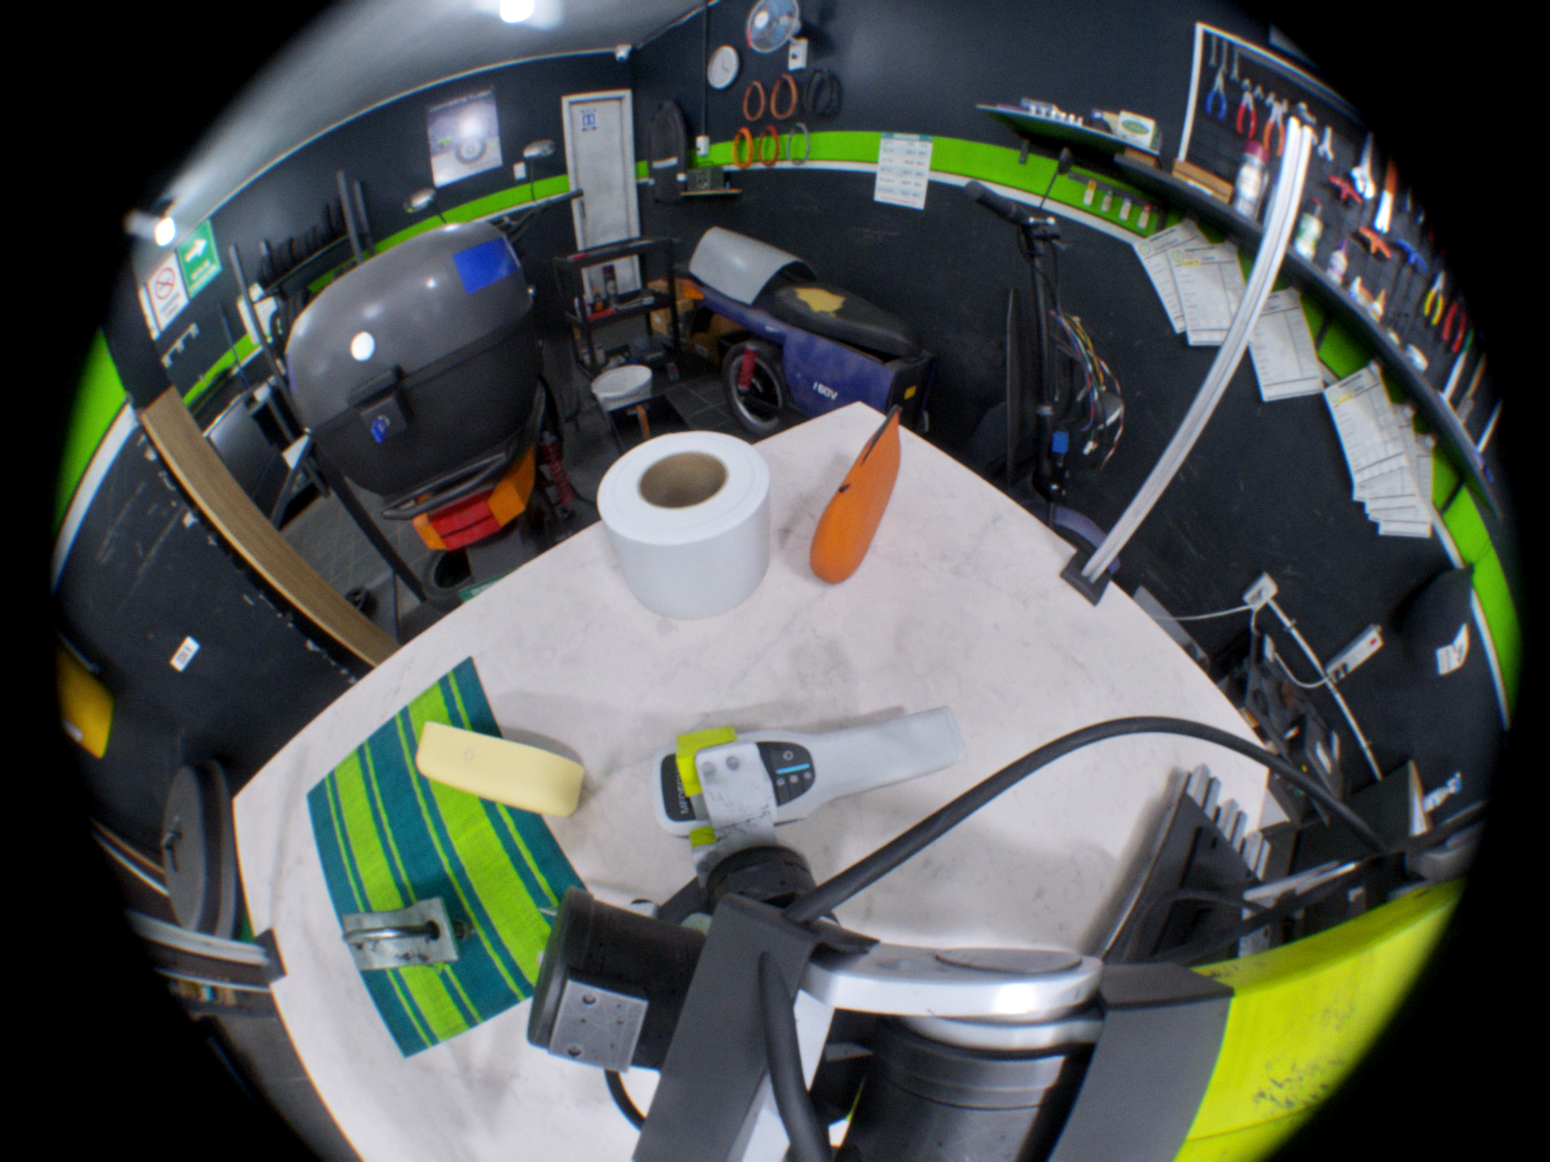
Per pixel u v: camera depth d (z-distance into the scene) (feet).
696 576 1.127
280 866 0.503
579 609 1.291
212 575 0.703
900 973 0.178
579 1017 0.181
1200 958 0.405
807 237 5.129
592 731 1.056
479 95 2.856
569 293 8.290
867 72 2.528
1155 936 0.559
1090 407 2.333
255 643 1.064
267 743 1.260
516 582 1.343
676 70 3.912
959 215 3.355
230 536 0.774
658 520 1.053
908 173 3.375
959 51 1.703
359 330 0.836
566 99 4.191
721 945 0.195
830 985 0.167
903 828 0.942
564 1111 0.380
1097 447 3.751
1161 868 0.674
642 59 3.984
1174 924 0.546
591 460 5.520
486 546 2.137
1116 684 1.183
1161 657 1.247
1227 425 2.337
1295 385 1.460
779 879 0.466
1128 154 1.312
